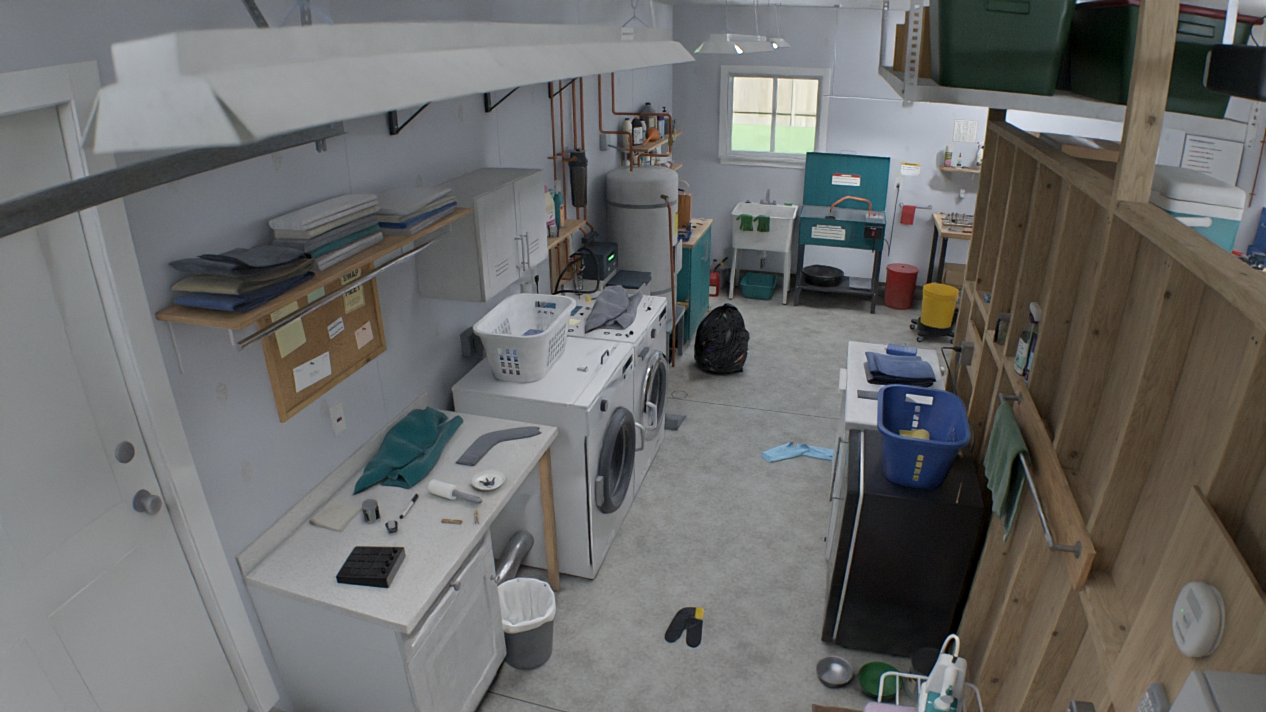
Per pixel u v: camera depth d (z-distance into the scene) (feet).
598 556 11.409
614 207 16.511
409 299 9.792
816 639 10.119
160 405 5.922
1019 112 19.824
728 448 14.975
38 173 4.687
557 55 2.657
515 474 8.920
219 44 1.288
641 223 16.371
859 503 8.849
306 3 1.601
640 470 13.501
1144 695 3.623
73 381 5.215
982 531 9.845
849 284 22.170
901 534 8.810
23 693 4.799
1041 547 6.810
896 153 21.441
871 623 9.514
